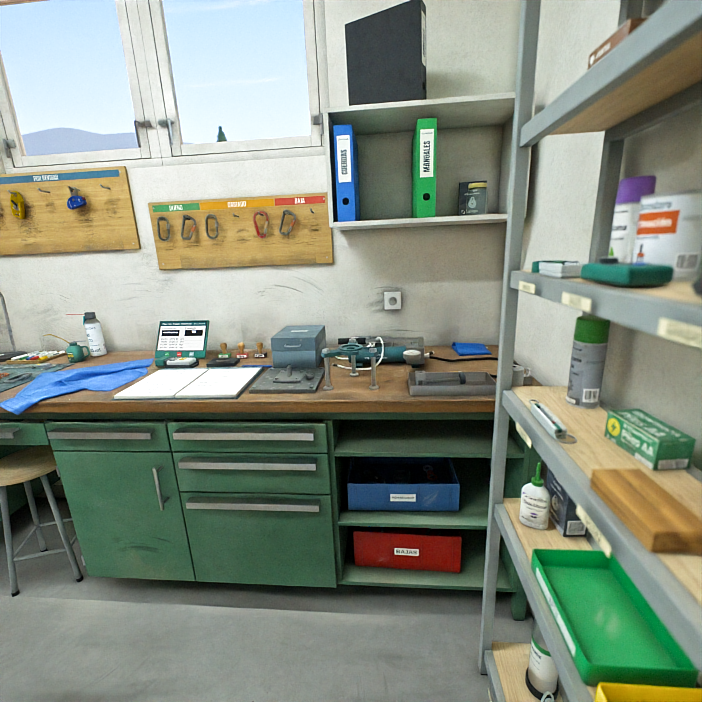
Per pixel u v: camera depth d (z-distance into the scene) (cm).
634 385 80.7
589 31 95.8
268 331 184.0
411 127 148.8
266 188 166.3
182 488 133.5
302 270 174.5
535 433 74.8
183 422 127.6
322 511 130.8
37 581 165.1
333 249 170.7
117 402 125.0
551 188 119.1
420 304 173.9
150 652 133.5
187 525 137.7
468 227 163.2
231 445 126.9
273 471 128.2
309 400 119.1
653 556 44.5
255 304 180.9
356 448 127.8
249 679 123.7
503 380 94.8
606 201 82.0
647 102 64.2
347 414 123.3
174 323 174.1
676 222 53.7
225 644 135.1
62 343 195.8
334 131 129.9
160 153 172.0
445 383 127.6
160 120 166.6
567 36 107.1
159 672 127.0
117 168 168.2
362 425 144.0
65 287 187.3
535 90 130.2
